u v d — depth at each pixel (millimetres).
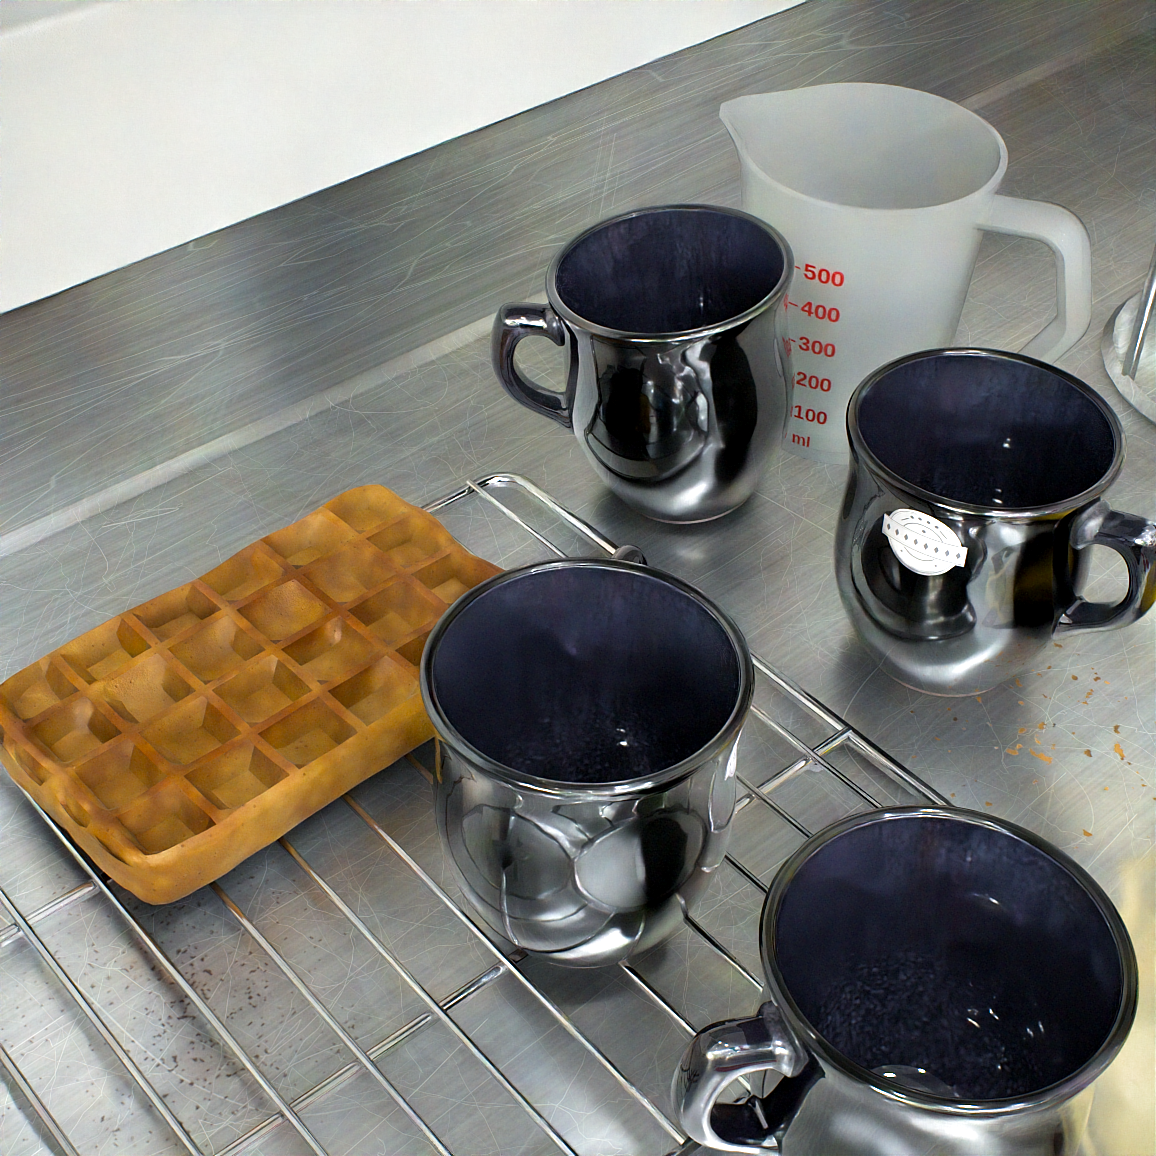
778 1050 411
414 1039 508
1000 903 454
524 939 487
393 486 690
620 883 464
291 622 593
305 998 505
